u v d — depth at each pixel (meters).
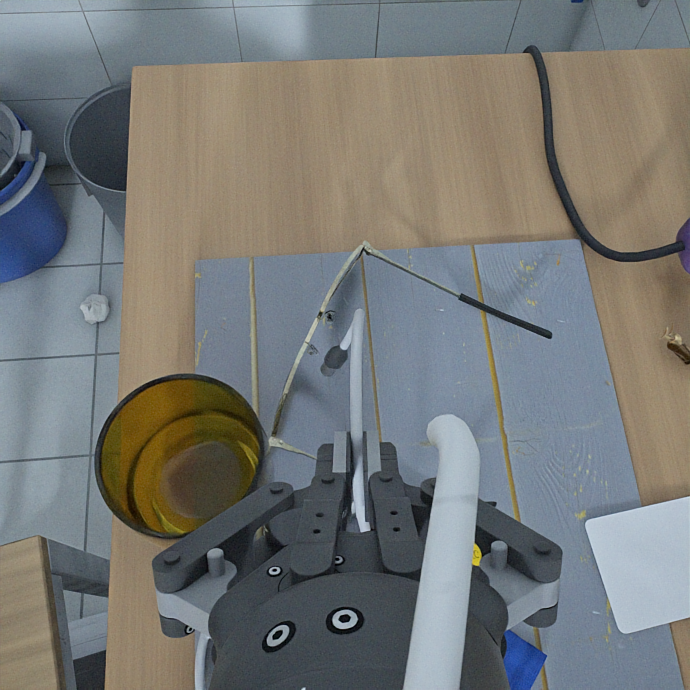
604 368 0.438
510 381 0.432
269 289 0.448
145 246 0.458
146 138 0.489
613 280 0.465
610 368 0.441
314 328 0.416
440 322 0.444
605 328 0.451
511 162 0.496
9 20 1.176
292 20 1.227
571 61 0.534
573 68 0.532
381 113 0.507
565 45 1.338
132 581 0.381
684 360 0.442
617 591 0.386
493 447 0.416
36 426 1.311
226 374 0.425
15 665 0.508
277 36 1.257
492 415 0.423
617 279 0.465
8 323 1.386
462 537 0.096
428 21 1.256
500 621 0.191
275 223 0.469
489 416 0.423
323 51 1.299
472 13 1.248
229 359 0.428
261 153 0.489
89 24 1.197
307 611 0.156
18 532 1.239
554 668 0.372
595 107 0.519
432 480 0.250
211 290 0.445
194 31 1.231
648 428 0.427
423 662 0.084
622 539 0.397
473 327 0.444
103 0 1.156
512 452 0.415
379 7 1.218
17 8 1.156
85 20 1.189
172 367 0.427
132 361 0.428
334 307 0.445
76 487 1.273
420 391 0.427
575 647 0.376
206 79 0.511
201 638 0.365
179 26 1.218
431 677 0.083
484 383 0.430
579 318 0.450
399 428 0.417
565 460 0.415
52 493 1.267
